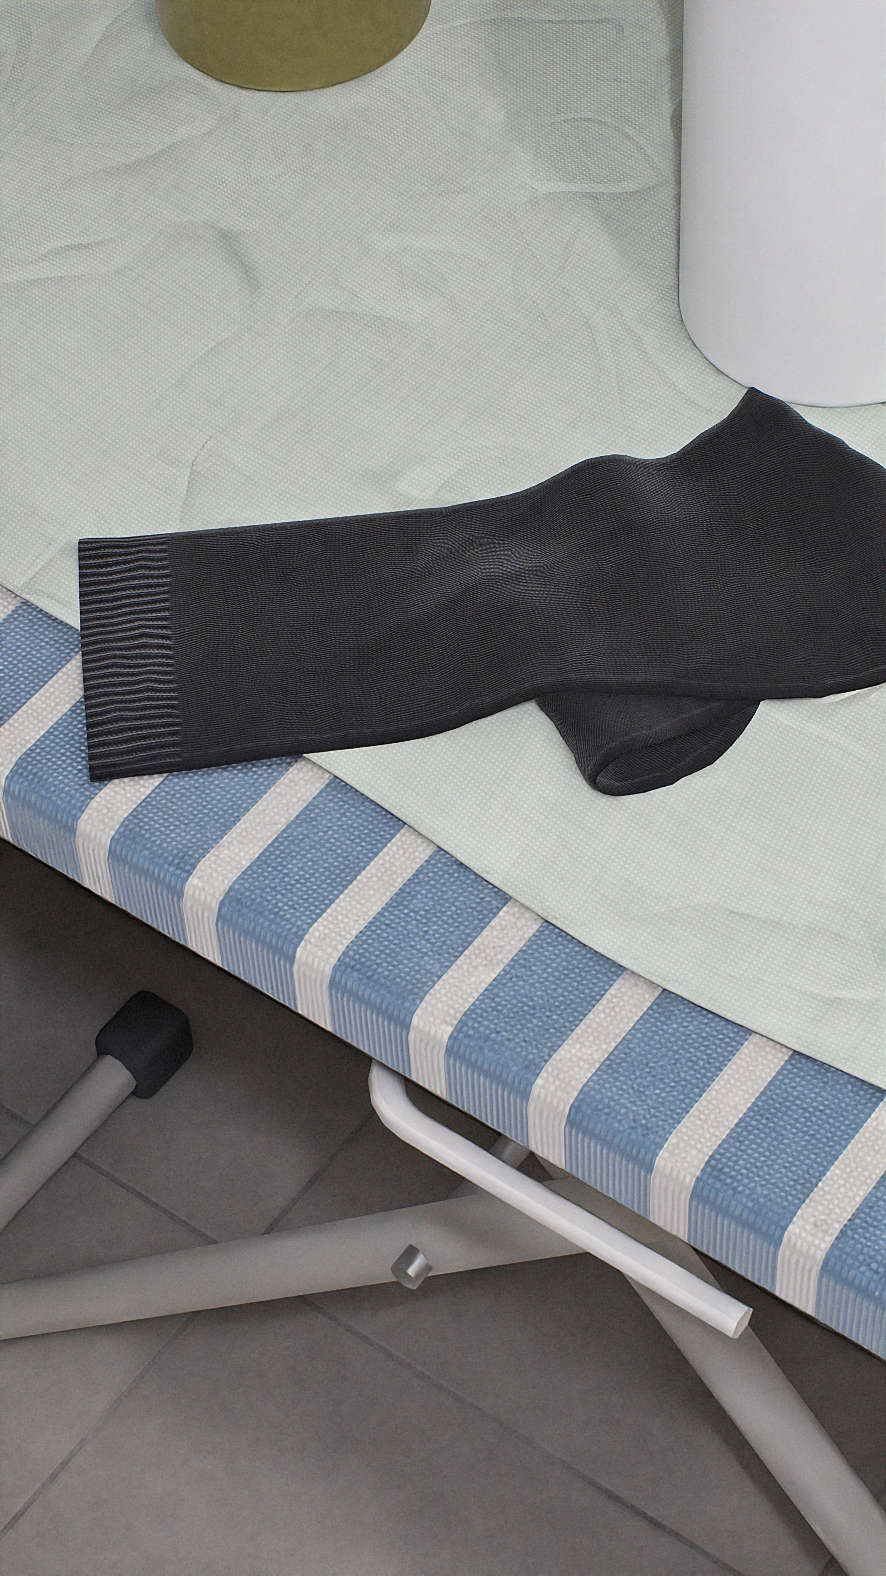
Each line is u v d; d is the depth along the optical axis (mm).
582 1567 1541
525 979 674
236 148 841
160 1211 1674
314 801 706
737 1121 650
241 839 700
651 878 687
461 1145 706
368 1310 1633
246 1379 1611
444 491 761
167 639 731
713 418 773
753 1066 658
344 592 739
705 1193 644
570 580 728
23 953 1781
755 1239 641
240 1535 1558
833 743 709
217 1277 1223
